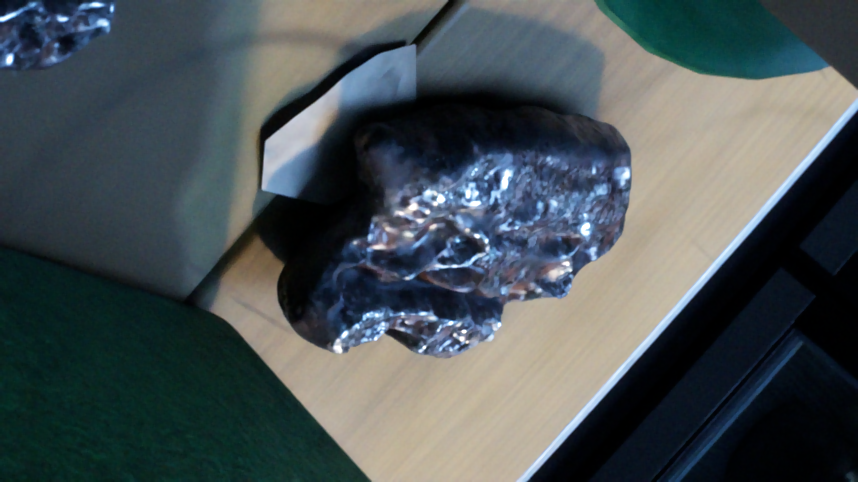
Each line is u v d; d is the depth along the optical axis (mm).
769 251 2022
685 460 1943
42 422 201
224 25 250
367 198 275
